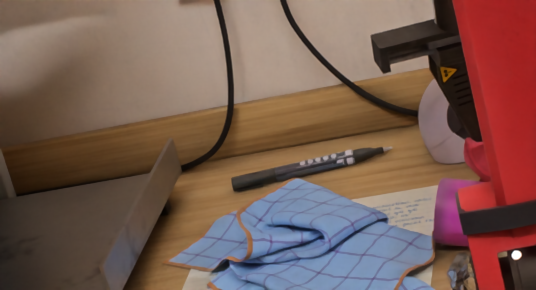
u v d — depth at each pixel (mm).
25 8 1498
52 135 1547
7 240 1351
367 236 1216
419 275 1158
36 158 1523
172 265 1291
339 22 1450
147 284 1269
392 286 1137
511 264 821
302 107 1455
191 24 1476
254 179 1395
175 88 1504
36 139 1552
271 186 1395
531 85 779
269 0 1453
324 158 1389
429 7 1430
